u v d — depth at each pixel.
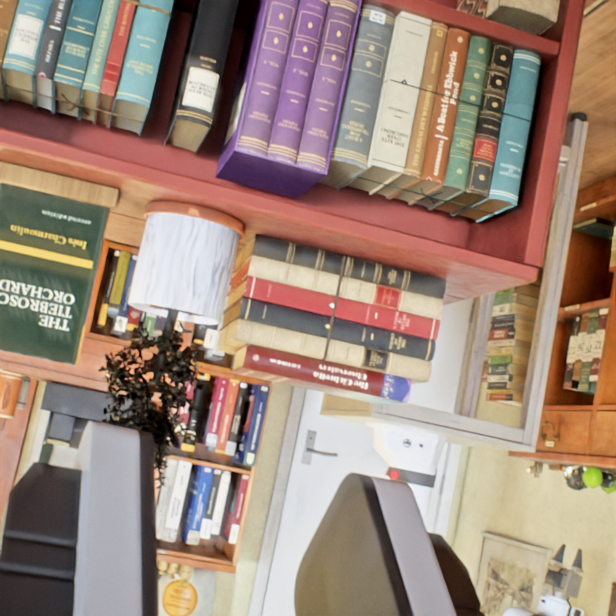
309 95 1.303
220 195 1.243
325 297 1.390
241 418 3.902
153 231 1.300
